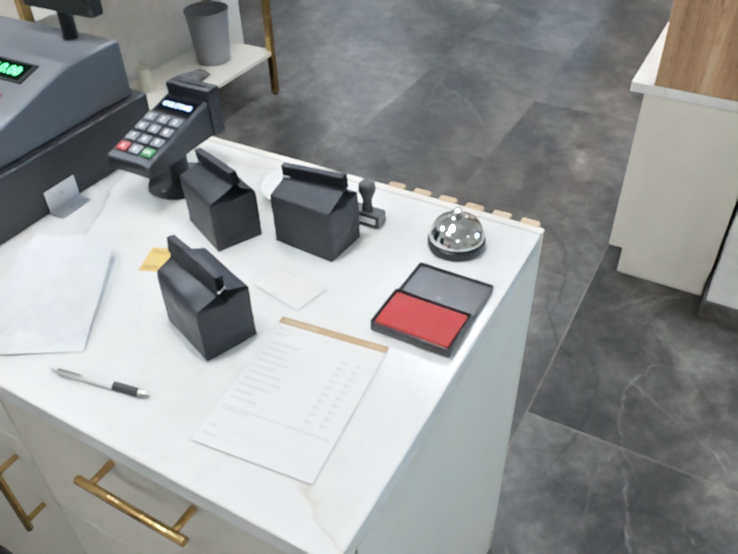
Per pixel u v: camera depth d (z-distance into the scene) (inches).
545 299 89.11
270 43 129.39
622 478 68.76
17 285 36.24
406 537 33.95
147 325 35.60
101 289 37.72
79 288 36.41
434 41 154.84
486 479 49.96
